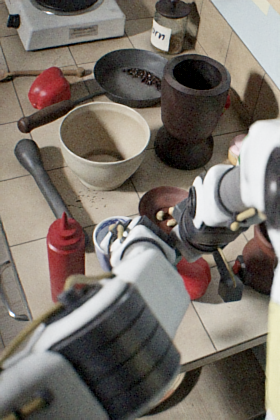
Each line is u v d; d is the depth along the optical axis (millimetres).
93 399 384
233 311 998
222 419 1408
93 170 1004
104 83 1277
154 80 1315
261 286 1018
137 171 1142
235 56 1272
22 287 924
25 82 1223
